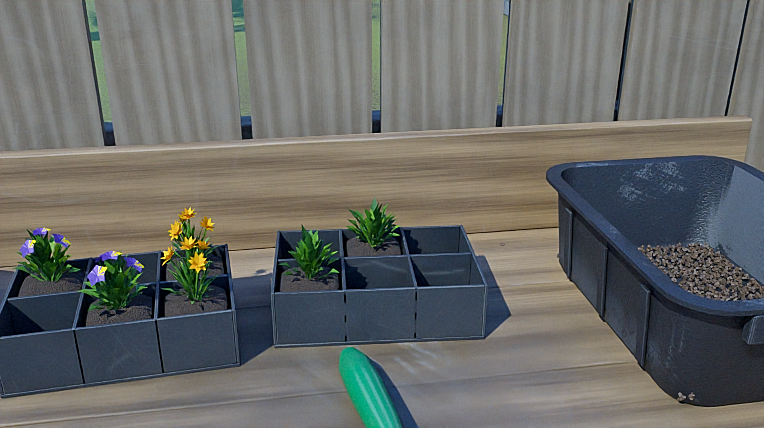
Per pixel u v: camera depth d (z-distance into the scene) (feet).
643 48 2.907
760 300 1.722
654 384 1.970
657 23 2.875
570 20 2.812
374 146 2.596
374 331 2.116
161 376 1.987
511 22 2.793
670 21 2.881
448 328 2.133
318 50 2.698
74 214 2.513
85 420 1.831
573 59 2.877
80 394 1.923
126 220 2.553
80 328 1.879
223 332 1.979
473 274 2.245
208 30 2.606
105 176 2.479
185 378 1.984
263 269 2.544
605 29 2.850
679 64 2.960
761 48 2.993
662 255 2.596
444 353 2.096
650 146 2.781
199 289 2.001
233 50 2.647
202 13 2.579
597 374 2.009
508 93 2.888
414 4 2.690
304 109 2.777
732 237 2.558
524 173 2.737
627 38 2.929
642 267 1.867
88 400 1.901
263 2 2.599
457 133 2.636
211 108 2.717
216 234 2.629
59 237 2.077
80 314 1.955
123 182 2.497
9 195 2.451
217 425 1.816
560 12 2.793
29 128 2.637
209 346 1.986
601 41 2.866
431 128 2.893
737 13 2.915
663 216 2.640
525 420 1.837
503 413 1.861
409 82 2.803
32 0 2.473
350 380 1.851
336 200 2.654
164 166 2.499
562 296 2.386
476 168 2.697
